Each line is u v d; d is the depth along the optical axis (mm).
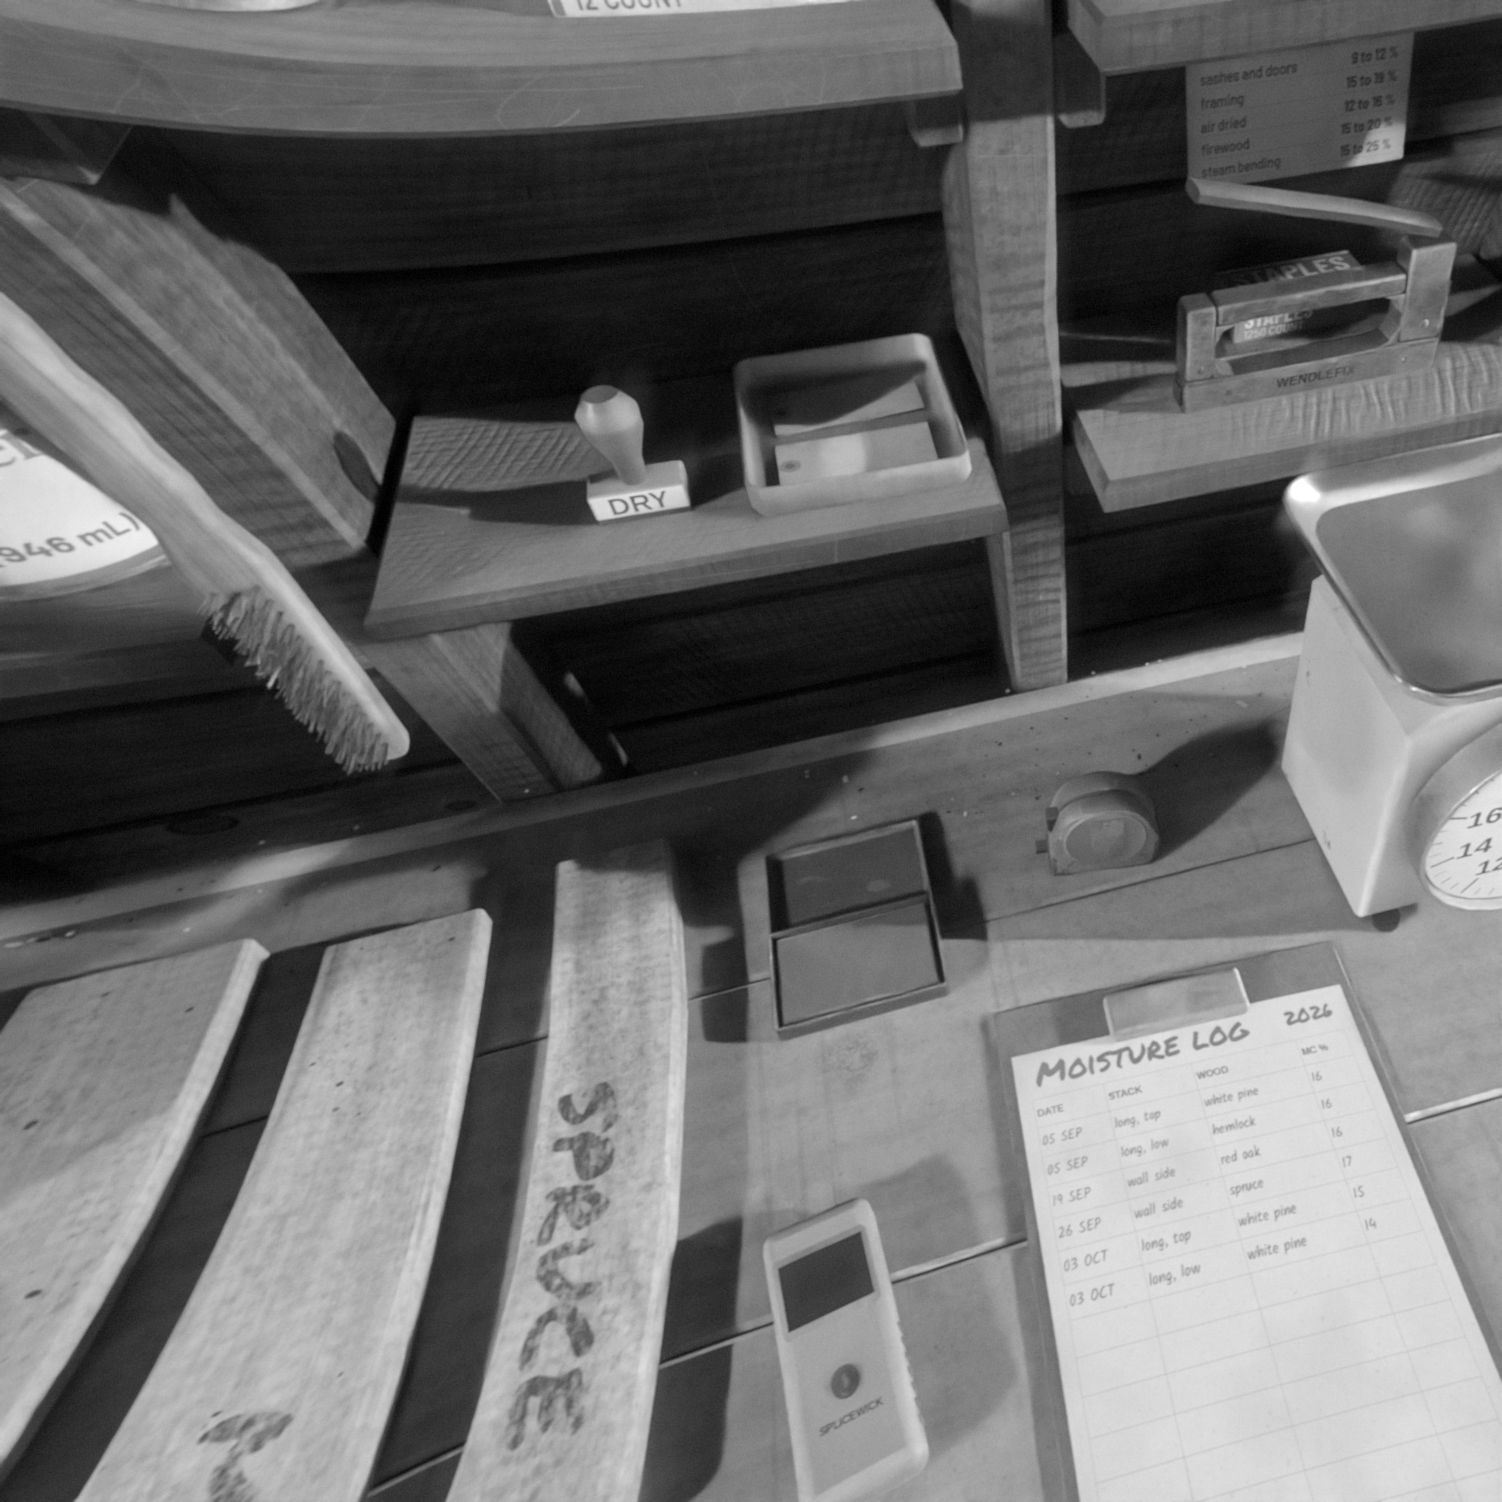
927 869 797
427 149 632
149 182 579
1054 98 561
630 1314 599
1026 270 625
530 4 490
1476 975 742
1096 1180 653
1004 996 738
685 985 745
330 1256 629
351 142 624
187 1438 588
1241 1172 654
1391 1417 575
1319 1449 567
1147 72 697
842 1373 572
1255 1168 656
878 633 1055
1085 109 564
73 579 618
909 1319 612
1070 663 1180
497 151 639
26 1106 699
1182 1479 560
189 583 570
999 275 623
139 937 792
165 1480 580
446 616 624
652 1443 582
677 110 465
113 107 436
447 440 723
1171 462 697
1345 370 742
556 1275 613
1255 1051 703
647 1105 673
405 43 454
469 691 772
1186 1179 652
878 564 978
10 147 492
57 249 515
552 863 819
